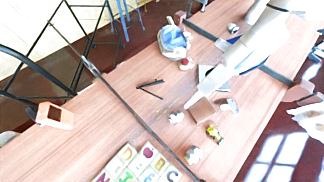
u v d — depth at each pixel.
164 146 0.454
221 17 0.888
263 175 1.340
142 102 0.585
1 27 1.531
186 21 0.819
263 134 1.534
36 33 1.800
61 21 1.919
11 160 0.472
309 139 1.512
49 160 0.473
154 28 2.422
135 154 0.477
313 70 1.991
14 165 0.465
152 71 0.667
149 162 0.466
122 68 0.674
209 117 0.555
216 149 0.496
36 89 1.790
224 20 0.873
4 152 0.484
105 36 2.307
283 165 1.385
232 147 0.500
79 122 0.540
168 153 0.488
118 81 0.636
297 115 0.679
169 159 0.478
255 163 1.391
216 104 0.584
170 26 0.654
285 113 1.660
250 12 0.817
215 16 0.893
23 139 0.506
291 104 1.720
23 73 1.914
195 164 0.472
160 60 0.702
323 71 1.984
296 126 1.583
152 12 2.659
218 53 0.730
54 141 0.504
